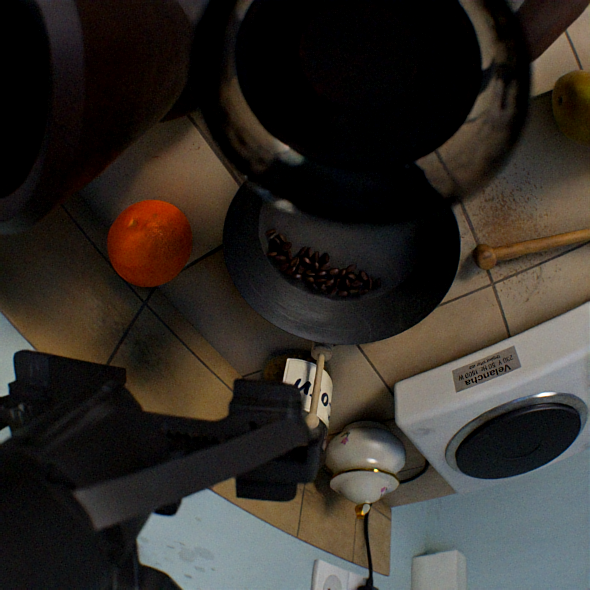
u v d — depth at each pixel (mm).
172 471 105
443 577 593
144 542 248
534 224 296
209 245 347
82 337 280
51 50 76
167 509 142
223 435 149
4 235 234
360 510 400
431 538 774
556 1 124
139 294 357
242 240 315
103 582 72
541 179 270
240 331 409
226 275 366
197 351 401
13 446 81
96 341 292
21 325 230
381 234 320
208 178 307
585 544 524
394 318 340
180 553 271
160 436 137
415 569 641
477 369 357
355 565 489
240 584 305
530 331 347
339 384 444
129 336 327
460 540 727
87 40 82
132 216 280
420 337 387
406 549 663
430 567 627
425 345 393
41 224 272
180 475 106
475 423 353
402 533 677
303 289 363
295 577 374
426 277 323
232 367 442
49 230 279
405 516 723
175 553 267
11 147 144
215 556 301
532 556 587
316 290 355
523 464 389
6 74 131
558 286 329
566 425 337
